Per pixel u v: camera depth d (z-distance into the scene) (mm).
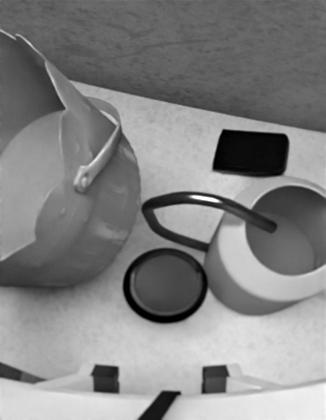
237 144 471
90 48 534
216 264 327
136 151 490
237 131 484
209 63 498
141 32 489
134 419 78
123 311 361
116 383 125
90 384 119
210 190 456
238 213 290
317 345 324
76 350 329
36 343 330
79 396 91
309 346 325
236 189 456
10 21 538
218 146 476
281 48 451
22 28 542
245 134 478
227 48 472
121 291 376
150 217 339
